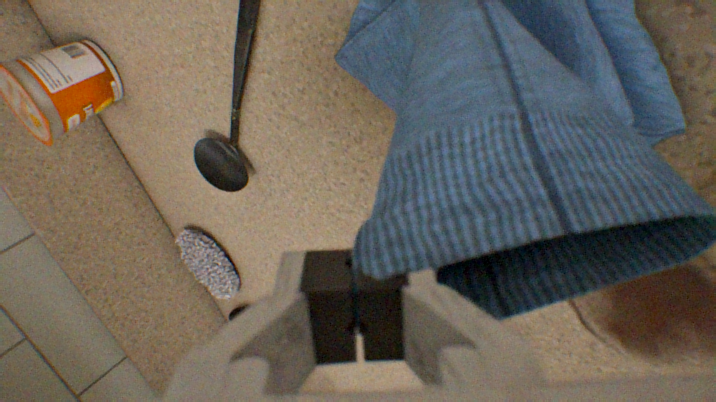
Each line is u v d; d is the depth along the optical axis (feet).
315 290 0.289
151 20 1.054
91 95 1.236
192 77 1.076
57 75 1.173
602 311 0.726
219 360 0.235
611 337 0.744
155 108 1.265
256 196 1.187
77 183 1.482
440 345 0.265
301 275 0.304
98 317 1.560
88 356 1.553
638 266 0.341
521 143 0.334
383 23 0.655
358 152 0.872
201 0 0.914
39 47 1.411
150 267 1.639
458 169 0.330
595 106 0.372
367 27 0.671
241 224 1.322
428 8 0.465
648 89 0.493
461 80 0.371
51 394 1.481
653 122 0.507
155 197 1.609
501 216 0.309
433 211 0.317
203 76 1.047
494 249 0.300
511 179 0.321
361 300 0.292
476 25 0.398
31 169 1.399
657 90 0.490
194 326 1.751
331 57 0.789
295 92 0.890
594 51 0.486
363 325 0.309
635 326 0.703
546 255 0.366
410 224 0.315
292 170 1.031
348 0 0.708
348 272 0.304
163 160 1.410
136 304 1.607
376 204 0.351
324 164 0.952
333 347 0.307
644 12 0.492
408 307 0.285
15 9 1.370
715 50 0.473
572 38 0.490
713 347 0.647
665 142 0.546
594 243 0.363
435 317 0.261
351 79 0.788
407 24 0.634
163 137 1.329
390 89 0.680
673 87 0.512
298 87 0.877
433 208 0.318
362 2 0.687
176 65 1.090
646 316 0.683
